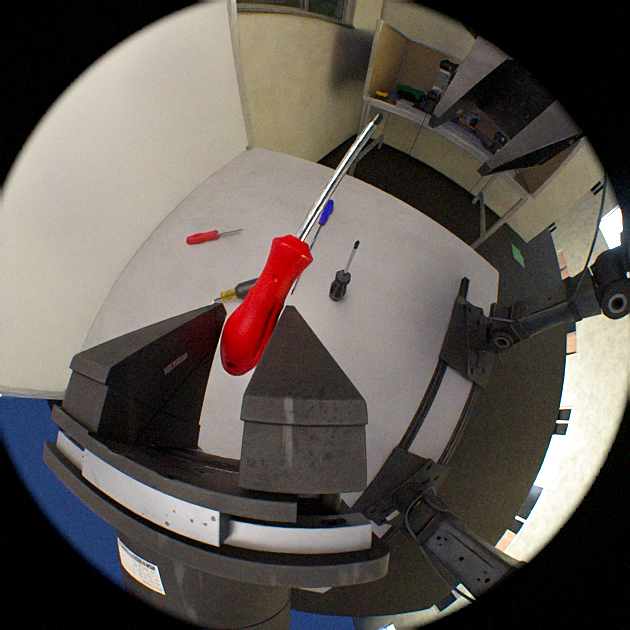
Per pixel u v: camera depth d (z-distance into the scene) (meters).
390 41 0.388
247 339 0.108
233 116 0.452
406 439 0.350
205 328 0.100
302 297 0.451
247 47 0.292
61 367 0.309
